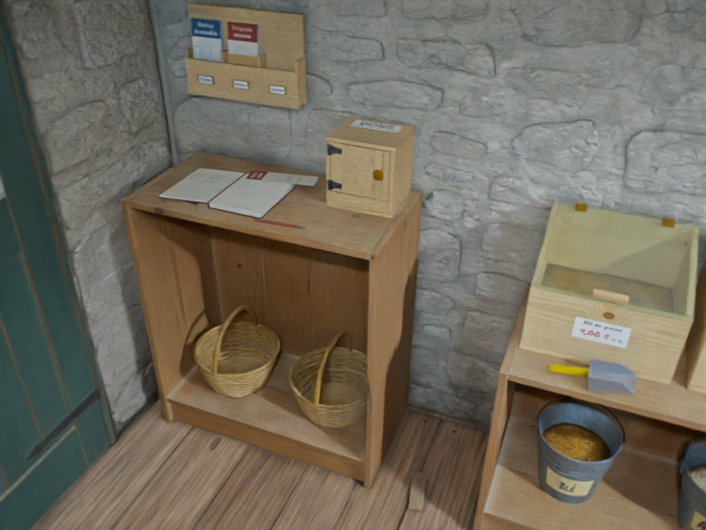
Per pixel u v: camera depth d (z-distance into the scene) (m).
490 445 1.802
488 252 2.021
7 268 1.734
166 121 2.307
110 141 1.992
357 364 2.357
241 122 2.122
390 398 2.166
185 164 2.143
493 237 1.990
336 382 2.399
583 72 1.668
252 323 2.477
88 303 2.049
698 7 1.503
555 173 1.825
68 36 1.765
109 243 2.081
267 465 2.241
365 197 1.843
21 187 1.709
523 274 2.023
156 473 2.209
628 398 1.591
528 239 1.950
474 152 1.879
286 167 2.130
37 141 1.741
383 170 1.777
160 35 2.085
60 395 2.026
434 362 2.327
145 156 2.154
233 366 2.469
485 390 2.298
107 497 2.126
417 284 2.197
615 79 1.645
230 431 2.320
